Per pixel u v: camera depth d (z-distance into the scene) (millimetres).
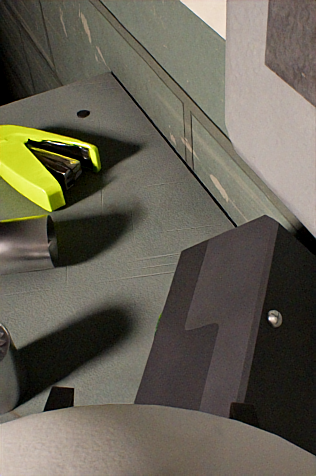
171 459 66
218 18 304
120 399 315
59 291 368
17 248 357
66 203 422
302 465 74
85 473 64
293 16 77
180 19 358
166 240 390
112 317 352
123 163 447
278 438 80
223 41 318
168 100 430
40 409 315
